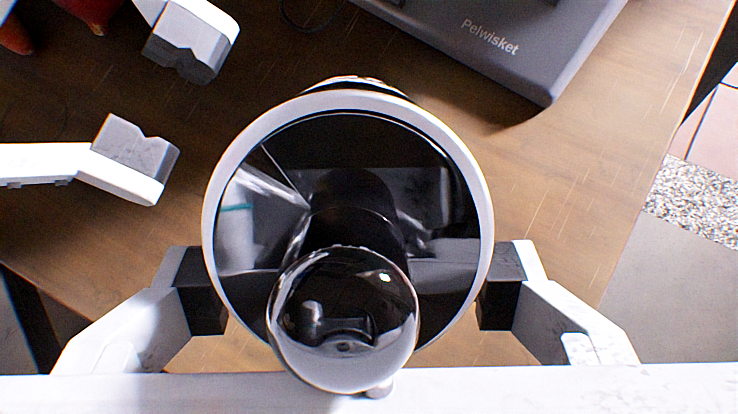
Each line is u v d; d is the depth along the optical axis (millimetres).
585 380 93
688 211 1073
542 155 360
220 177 115
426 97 386
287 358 79
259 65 416
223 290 116
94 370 104
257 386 93
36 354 570
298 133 107
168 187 395
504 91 379
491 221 119
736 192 1070
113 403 90
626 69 370
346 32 413
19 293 610
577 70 368
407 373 95
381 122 107
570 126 364
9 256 397
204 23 131
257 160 108
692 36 370
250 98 408
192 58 132
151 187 124
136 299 121
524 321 130
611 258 334
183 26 129
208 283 126
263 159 108
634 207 341
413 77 393
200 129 406
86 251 389
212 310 130
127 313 117
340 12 420
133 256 382
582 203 347
